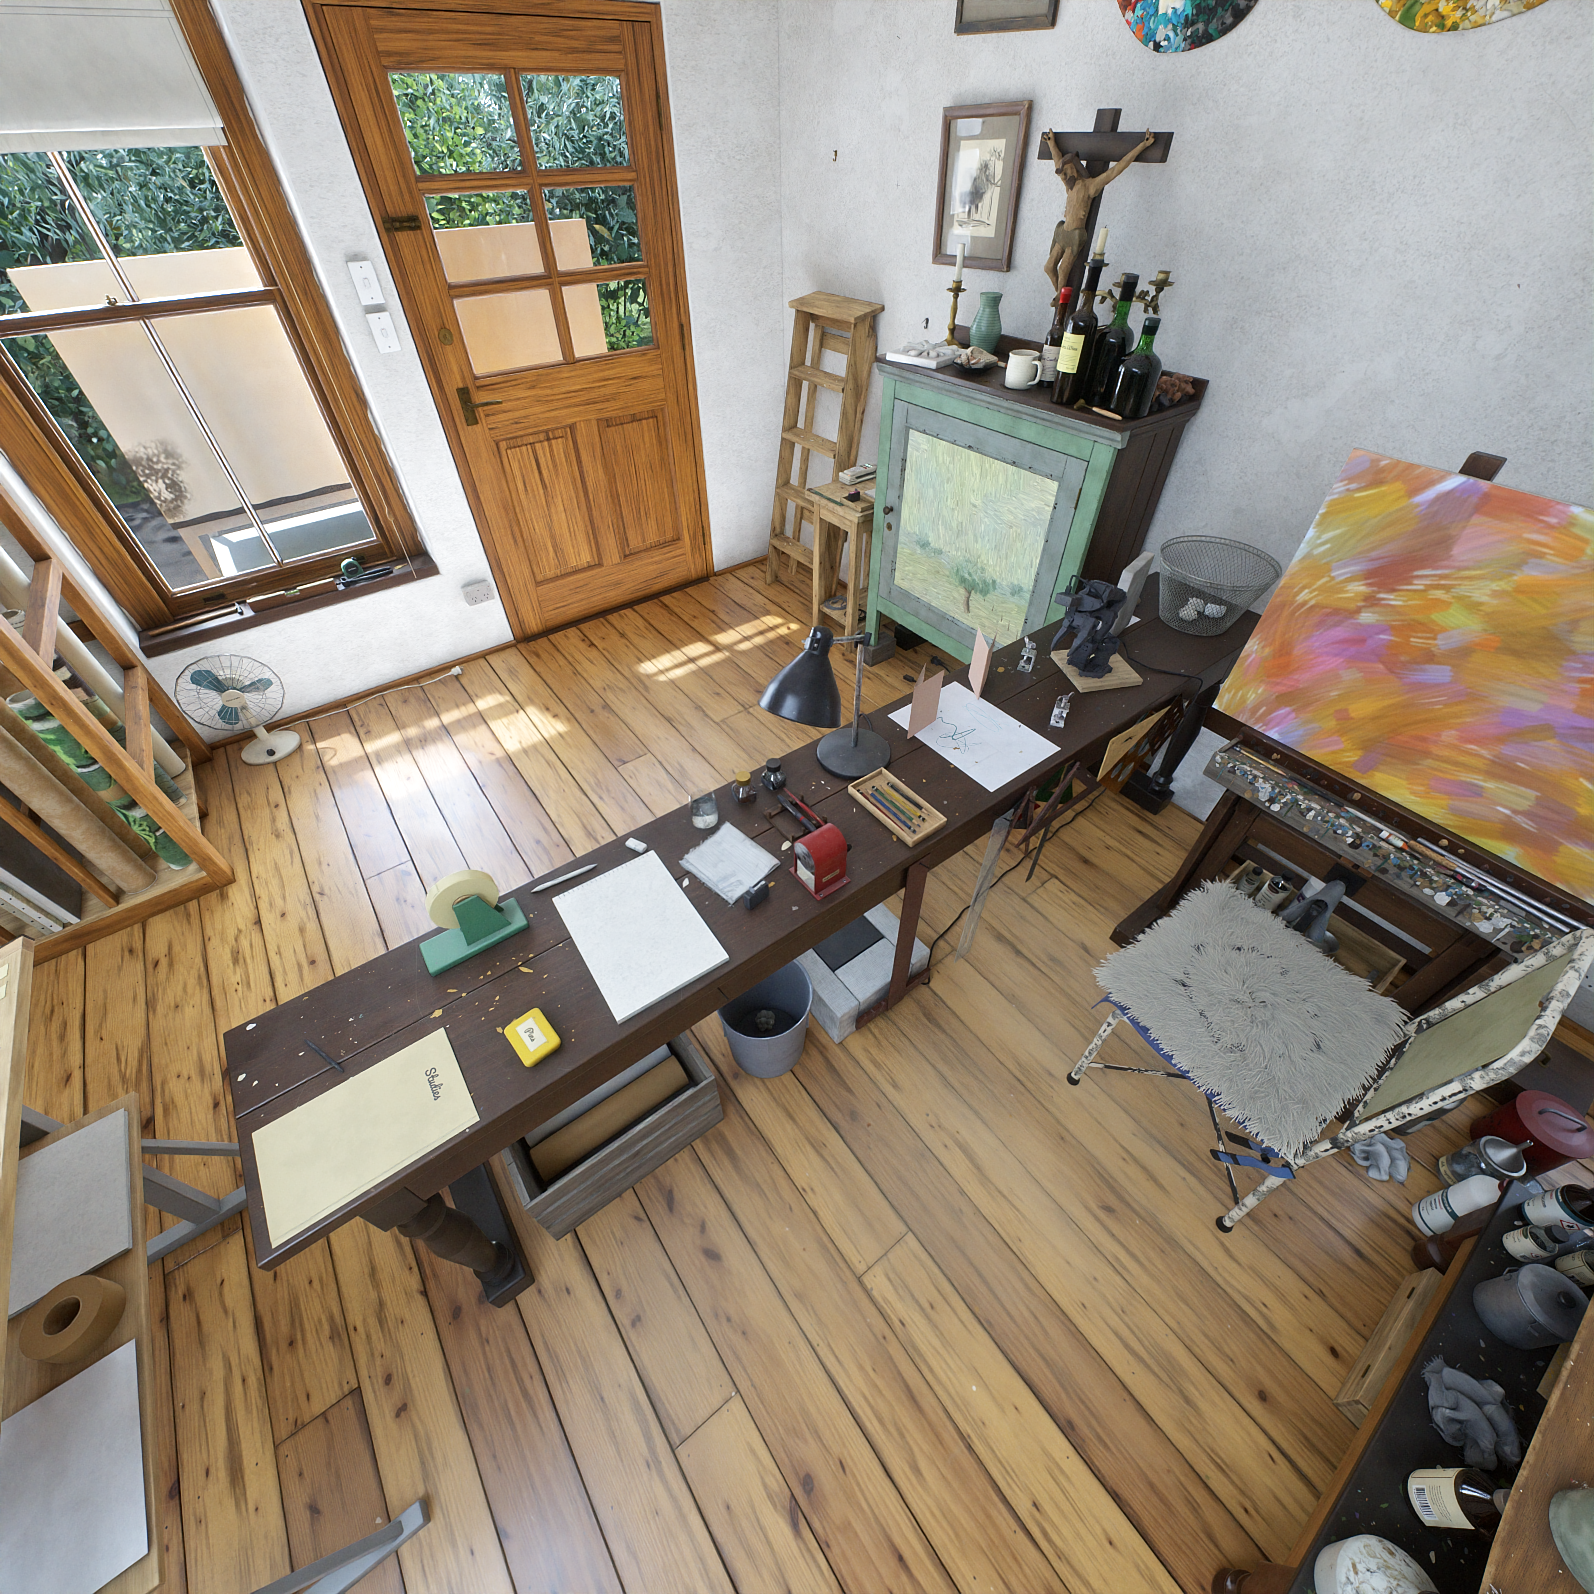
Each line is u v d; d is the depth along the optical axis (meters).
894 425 2.377
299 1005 1.129
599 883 1.294
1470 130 1.326
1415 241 1.451
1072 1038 1.823
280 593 2.579
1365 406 1.636
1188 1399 1.299
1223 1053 1.332
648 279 2.722
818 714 1.174
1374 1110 1.158
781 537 3.470
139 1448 0.871
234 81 1.906
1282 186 1.586
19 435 2.038
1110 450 1.807
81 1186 1.090
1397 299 1.512
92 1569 0.794
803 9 2.381
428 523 2.737
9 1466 0.857
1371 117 1.425
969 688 1.747
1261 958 1.482
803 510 3.420
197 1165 1.614
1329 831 1.477
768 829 1.406
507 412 2.683
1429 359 1.512
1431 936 1.526
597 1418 1.290
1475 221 1.371
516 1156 1.452
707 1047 1.816
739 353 3.109
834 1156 1.620
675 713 2.851
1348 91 1.435
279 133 1.930
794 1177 1.588
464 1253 1.211
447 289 2.363
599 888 1.285
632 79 2.332
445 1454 1.254
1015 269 2.179
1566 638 1.168
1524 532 1.161
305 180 2.013
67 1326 0.964
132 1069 1.782
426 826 2.402
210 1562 1.154
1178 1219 1.517
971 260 2.261
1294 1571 0.966
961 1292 1.426
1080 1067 1.673
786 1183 1.579
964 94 2.072
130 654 2.336
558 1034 1.090
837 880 1.299
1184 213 1.760
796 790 1.485
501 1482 1.227
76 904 2.034
